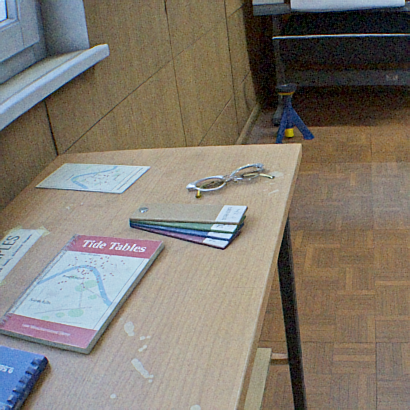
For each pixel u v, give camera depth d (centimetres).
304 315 167.4
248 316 57.9
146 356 53.0
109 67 129.2
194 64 200.5
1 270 67.2
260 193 81.9
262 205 78.7
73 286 61.8
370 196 230.6
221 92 242.0
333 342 156.5
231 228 70.8
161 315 58.5
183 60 187.4
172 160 94.7
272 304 172.7
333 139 286.4
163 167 92.4
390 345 154.2
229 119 258.5
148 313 58.9
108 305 58.6
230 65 257.0
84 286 61.8
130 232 74.1
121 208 80.4
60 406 46.9
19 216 80.6
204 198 81.5
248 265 66.0
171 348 54.0
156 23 159.1
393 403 135.7
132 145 146.9
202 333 55.8
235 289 62.1
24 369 49.4
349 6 266.3
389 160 260.7
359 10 268.9
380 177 245.5
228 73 253.7
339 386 141.9
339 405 136.2
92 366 51.7
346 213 219.3
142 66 150.9
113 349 53.9
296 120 284.3
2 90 93.6
